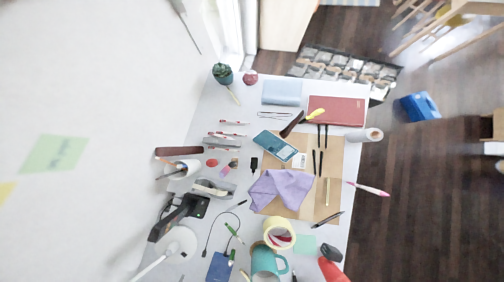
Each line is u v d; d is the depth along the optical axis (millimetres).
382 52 1311
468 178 1077
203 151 486
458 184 1074
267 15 1060
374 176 1126
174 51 341
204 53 477
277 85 503
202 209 436
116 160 269
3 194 152
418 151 1136
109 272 327
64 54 168
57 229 208
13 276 176
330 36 1380
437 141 1139
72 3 164
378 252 1033
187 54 391
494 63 1219
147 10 251
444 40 1288
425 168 1110
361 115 453
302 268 406
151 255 441
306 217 425
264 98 486
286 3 956
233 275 416
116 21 210
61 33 162
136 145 305
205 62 500
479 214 1031
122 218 322
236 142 430
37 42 148
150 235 284
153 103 320
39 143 167
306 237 414
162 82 330
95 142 226
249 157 474
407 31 1331
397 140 1163
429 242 1021
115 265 339
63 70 171
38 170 172
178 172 416
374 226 1064
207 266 425
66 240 223
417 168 1114
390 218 1066
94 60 197
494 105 1157
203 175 475
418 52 1286
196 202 441
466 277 970
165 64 324
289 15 1034
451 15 902
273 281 344
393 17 1343
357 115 454
